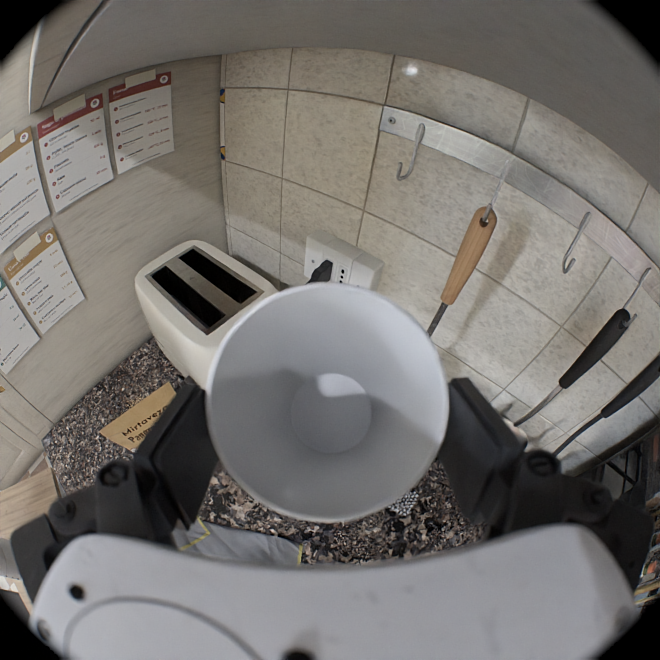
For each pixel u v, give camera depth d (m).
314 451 0.177
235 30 0.108
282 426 0.165
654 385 0.204
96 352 0.452
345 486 0.109
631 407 0.246
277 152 0.398
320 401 0.193
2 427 0.643
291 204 0.451
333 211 0.412
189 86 0.316
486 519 0.061
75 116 0.194
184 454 0.073
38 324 0.305
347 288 0.103
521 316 0.322
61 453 0.361
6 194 0.161
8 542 0.135
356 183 0.360
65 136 0.201
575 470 0.373
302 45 0.229
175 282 0.447
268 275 0.609
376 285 0.440
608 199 0.171
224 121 0.413
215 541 0.346
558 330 0.295
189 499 0.070
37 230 0.243
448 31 0.065
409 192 0.325
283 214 0.476
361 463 0.136
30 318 0.288
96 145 0.257
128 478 0.052
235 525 0.371
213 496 0.395
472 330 0.385
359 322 0.122
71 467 0.353
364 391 0.194
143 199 0.392
